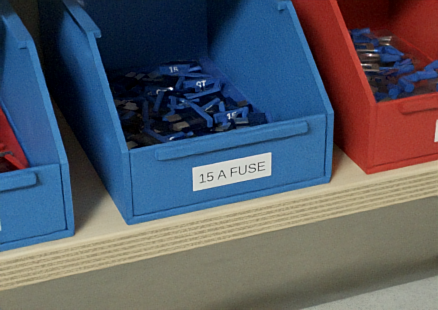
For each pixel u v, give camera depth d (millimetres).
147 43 591
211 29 594
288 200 475
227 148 454
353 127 493
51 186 431
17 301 659
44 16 547
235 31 557
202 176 455
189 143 442
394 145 487
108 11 574
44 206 434
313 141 469
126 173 441
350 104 492
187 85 550
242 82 562
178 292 702
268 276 724
